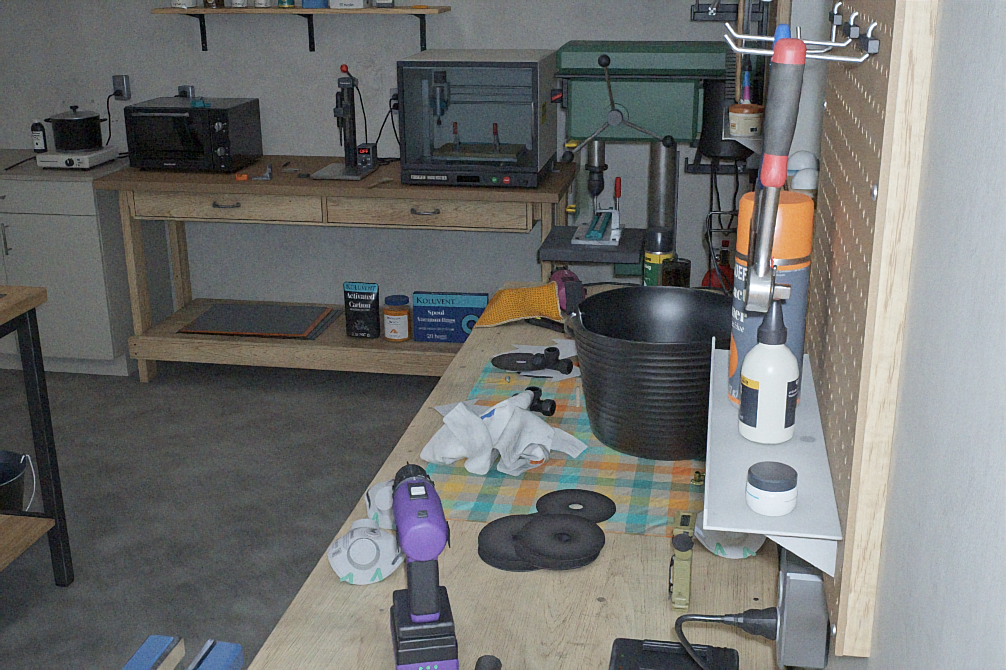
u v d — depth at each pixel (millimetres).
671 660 1354
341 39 4818
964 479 569
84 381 4898
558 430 2039
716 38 4542
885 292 764
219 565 3433
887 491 807
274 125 4990
